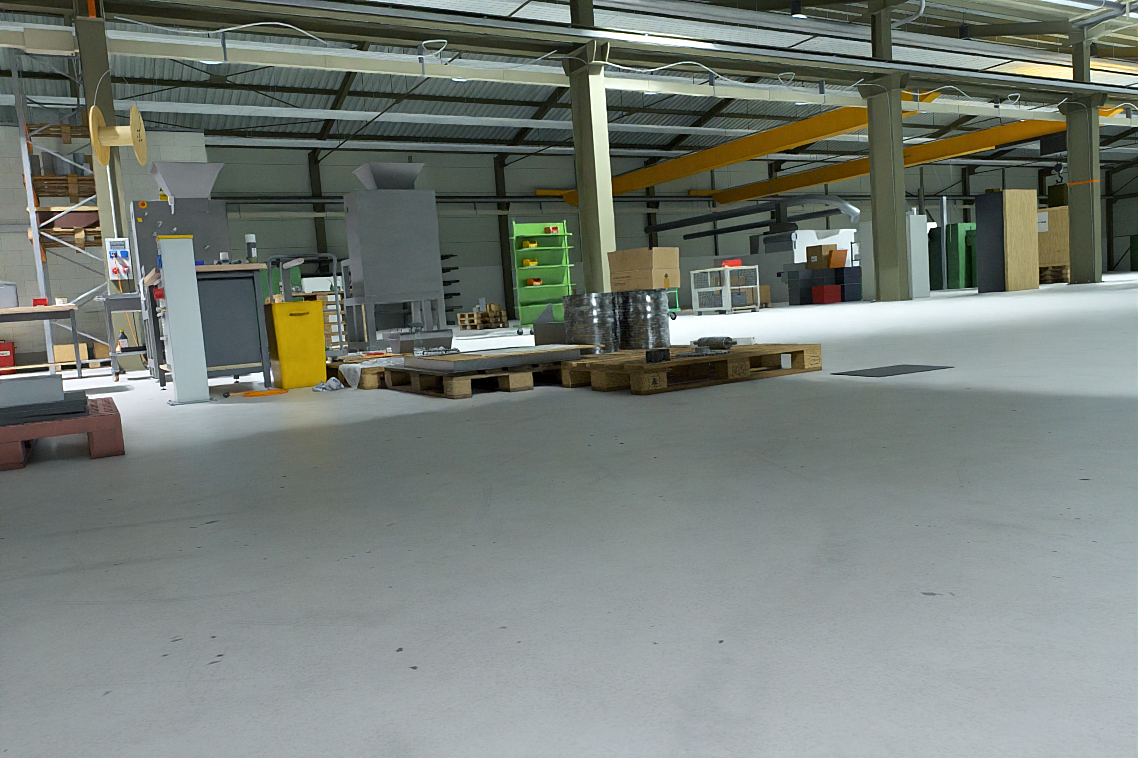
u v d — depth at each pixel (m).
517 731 0.930
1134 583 1.226
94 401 4.147
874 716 0.905
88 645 1.288
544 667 1.089
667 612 1.248
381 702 1.024
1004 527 1.541
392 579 1.501
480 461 2.613
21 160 13.981
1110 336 5.454
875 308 14.673
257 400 5.377
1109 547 1.390
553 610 1.290
